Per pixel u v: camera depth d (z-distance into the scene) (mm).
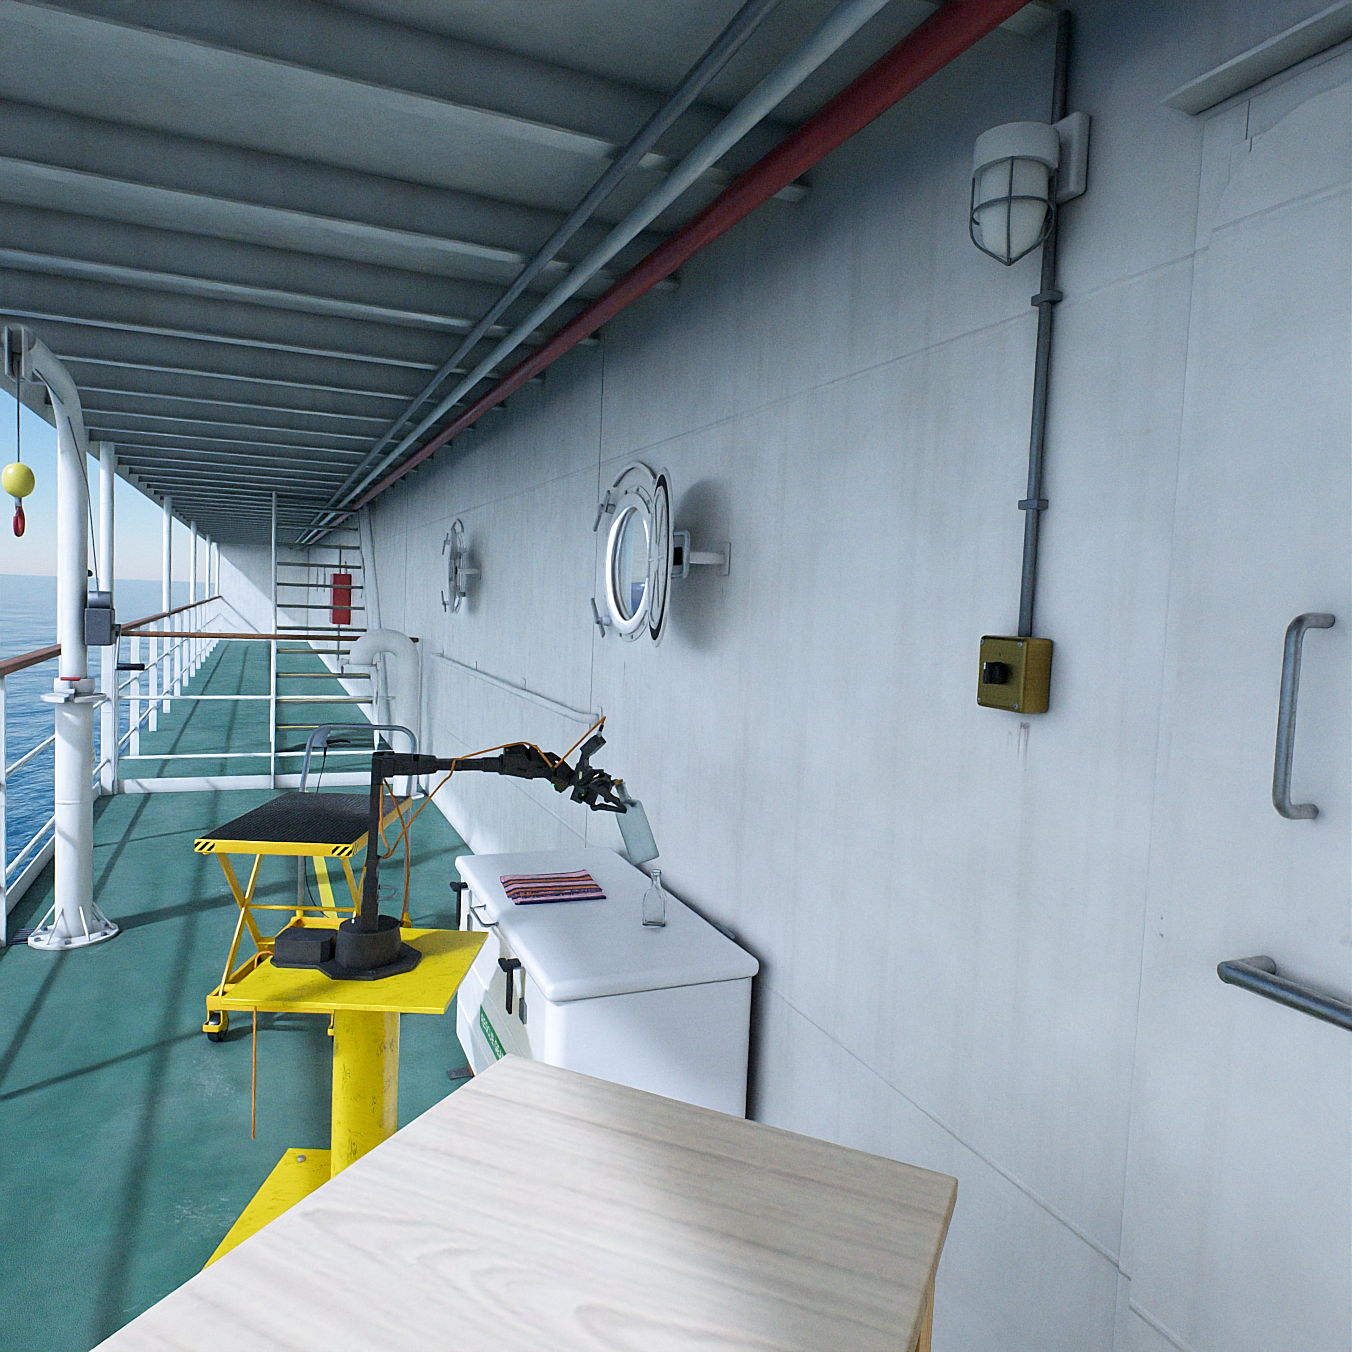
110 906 4088
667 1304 764
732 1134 1012
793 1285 791
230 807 5969
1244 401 1091
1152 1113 1190
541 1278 787
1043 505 1420
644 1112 1048
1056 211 1403
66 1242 2021
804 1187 925
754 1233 855
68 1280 1912
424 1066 2831
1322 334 1011
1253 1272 1067
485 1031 2523
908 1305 774
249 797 6269
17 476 2747
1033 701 1402
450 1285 775
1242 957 1084
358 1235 830
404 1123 2524
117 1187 2210
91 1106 2542
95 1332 1784
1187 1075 1146
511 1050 2268
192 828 5427
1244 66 1099
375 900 2010
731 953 2176
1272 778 1055
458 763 2058
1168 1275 1166
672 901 2533
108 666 6102
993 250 1384
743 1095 2177
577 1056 2005
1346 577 986
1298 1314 1021
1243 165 1096
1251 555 1081
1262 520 1069
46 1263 1957
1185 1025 1149
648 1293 775
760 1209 889
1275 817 1051
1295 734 1032
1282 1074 1040
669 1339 728
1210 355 1131
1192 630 1148
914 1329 751
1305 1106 1017
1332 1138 991
